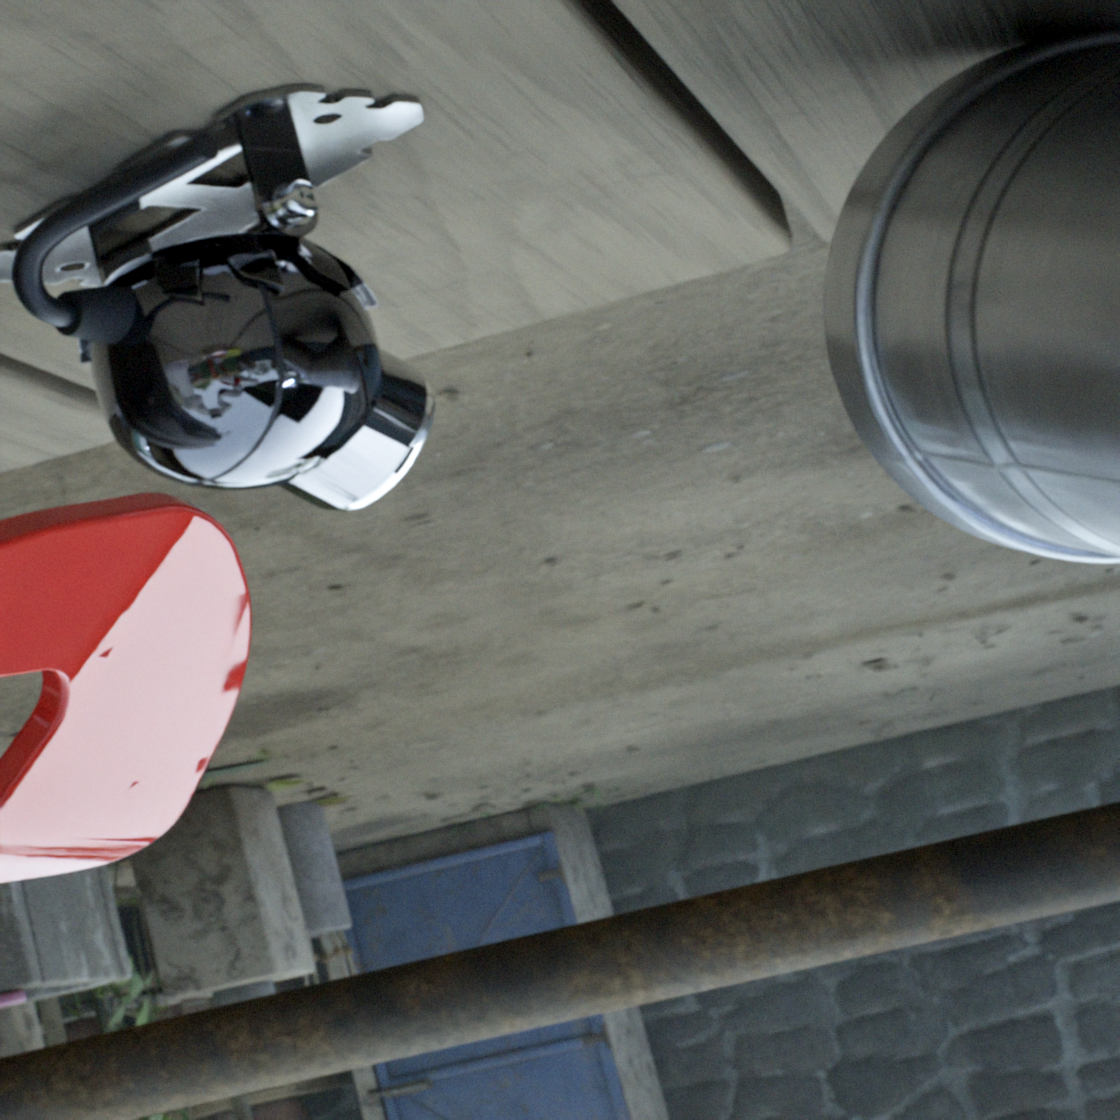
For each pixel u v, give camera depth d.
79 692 0.196
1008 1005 9.095
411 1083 9.029
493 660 5.883
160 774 0.208
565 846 9.111
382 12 0.377
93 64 0.374
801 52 0.425
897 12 0.418
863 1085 9.172
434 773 7.662
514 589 5.110
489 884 9.065
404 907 9.126
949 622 6.861
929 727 9.246
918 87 0.453
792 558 5.420
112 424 0.416
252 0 0.364
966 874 0.701
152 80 0.383
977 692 8.560
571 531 4.679
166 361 0.404
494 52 0.400
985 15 0.427
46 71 0.373
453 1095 9.006
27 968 5.936
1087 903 0.699
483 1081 8.987
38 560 0.181
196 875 6.879
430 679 5.955
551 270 0.512
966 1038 9.118
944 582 6.164
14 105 0.382
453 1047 9.026
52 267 0.447
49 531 0.180
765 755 9.096
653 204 0.486
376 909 9.148
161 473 0.418
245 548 4.281
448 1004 0.729
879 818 9.288
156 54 0.375
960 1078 9.122
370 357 0.416
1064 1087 9.026
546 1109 8.925
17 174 0.407
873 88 0.449
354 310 0.416
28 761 0.196
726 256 0.528
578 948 0.724
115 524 0.186
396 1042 0.734
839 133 0.468
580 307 0.541
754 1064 9.274
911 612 6.538
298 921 7.039
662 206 0.488
